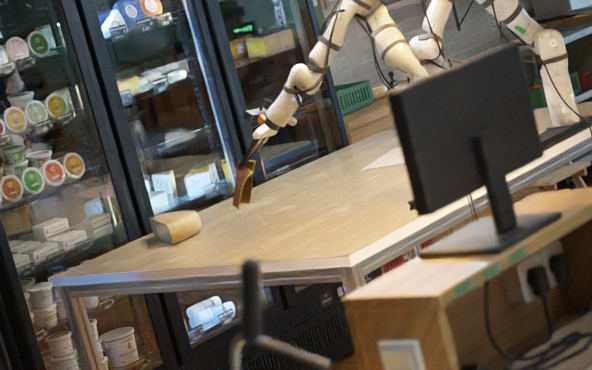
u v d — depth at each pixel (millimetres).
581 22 8900
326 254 4391
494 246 2721
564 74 5277
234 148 6127
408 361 2608
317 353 6405
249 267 1999
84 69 5594
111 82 5683
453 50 8590
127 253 5212
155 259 4977
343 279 4356
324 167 5959
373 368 2690
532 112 2933
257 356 6143
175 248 5078
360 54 7992
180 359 5870
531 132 2925
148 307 5730
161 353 5759
